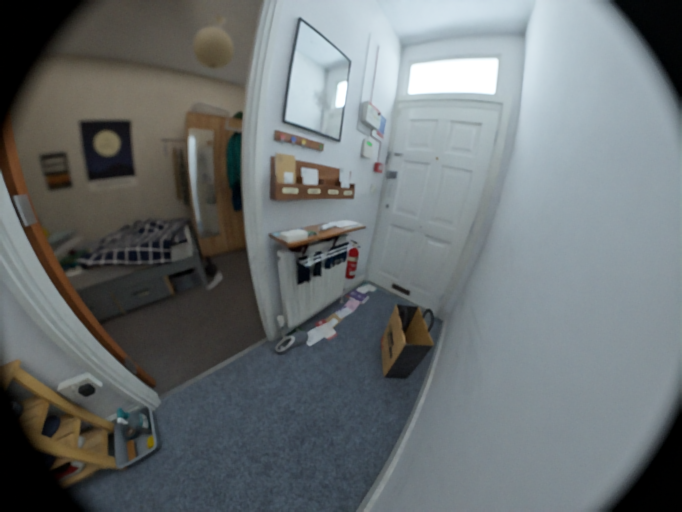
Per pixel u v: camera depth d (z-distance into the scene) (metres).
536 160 0.407
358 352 1.089
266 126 0.549
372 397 0.788
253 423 0.551
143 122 0.927
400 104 1.154
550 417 0.096
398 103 1.160
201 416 0.488
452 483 0.152
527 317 0.282
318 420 0.638
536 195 0.393
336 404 0.733
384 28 0.666
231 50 0.694
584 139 0.149
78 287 0.444
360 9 0.476
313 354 1.027
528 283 0.334
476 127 0.875
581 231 0.169
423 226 1.397
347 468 0.435
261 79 0.419
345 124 0.875
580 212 0.176
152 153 1.168
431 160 1.179
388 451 0.510
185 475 0.235
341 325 1.317
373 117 0.966
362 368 0.971
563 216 0.234
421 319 0.945
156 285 0.994
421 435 0.432
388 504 0.222
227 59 0.735
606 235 0.109
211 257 1.965
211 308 1.189
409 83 1.046
